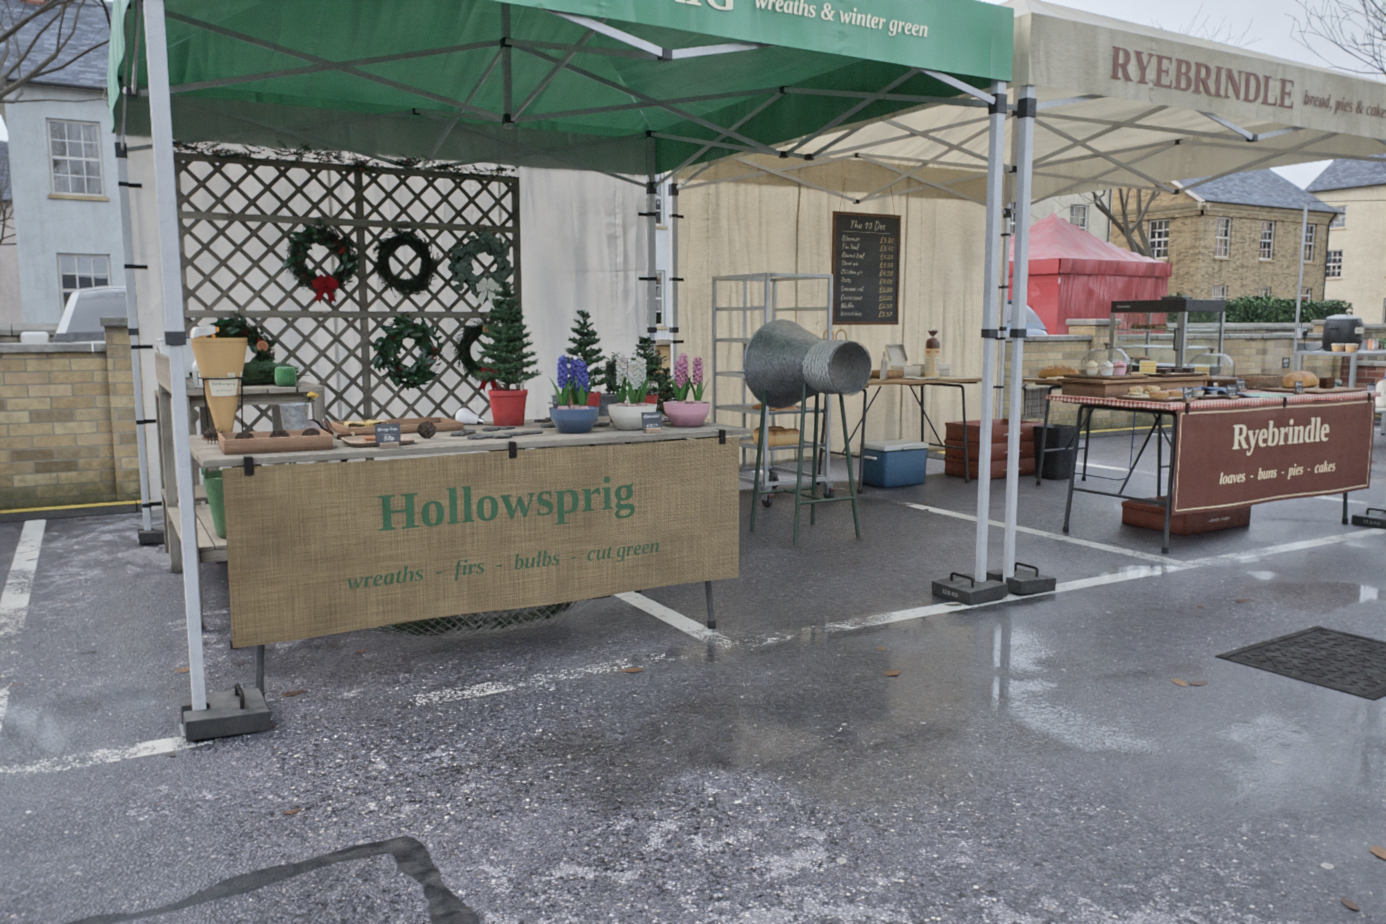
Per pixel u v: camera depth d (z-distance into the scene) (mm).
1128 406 5153
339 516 3111
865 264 7513
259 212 5446
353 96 5675
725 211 6969
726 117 5892
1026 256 4257
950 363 8099
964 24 3944
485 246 5969
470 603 3347
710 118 6042
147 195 5304
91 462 6367
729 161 6925
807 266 7350
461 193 6076
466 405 6101
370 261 5749
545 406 6474
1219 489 5203
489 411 6314
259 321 5500
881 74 4747
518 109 4541
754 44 3552
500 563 3381
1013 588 4366
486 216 6032
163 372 4187
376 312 5786
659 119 6411
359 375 5783
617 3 3252
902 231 7707
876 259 7556
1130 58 4396
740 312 7115
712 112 6017
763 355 5460
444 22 5183
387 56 4373
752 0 3489
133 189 5263
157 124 2692
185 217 5272
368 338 5784
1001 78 4063
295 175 5635
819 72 5103
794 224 7255
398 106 5863
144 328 5359
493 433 3632
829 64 4977
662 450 3629
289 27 5051
